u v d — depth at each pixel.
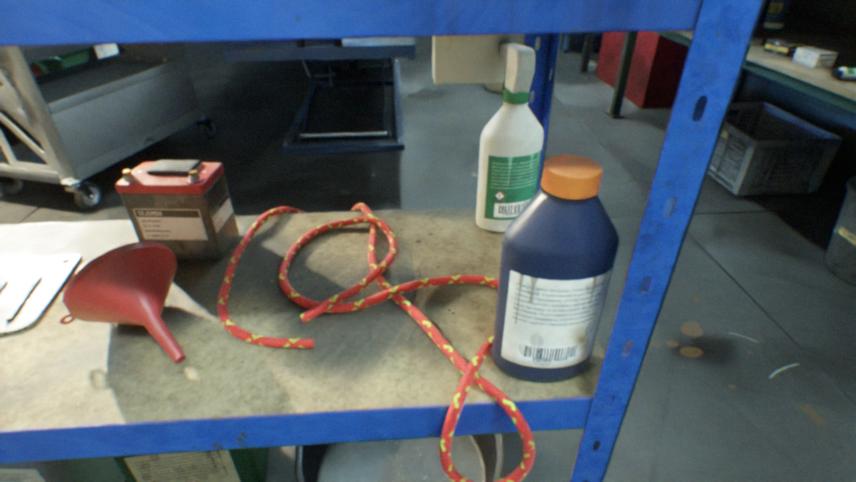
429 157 2.064
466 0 0.278
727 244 1.485
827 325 1.184
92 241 0.731
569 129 2.326
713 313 1.225
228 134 2.319
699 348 1.125
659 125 2.358
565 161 0.405
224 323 0.564
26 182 1.903
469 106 2.635
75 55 2.491
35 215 1.683
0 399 0.487
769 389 1.024
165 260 0.559
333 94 2.850
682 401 1.001
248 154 2.113
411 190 1.809
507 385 0.495
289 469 0.886
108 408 0.476
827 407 0.985
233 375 0.510
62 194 1.814
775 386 1.031
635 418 0.968
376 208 1.697
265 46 1.580
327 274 0.655
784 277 1.345
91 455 0.483
